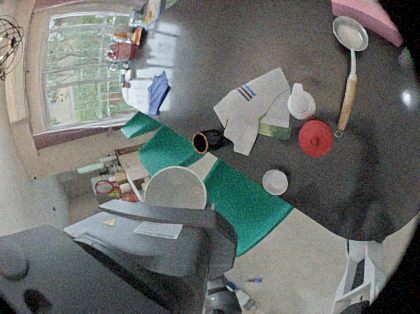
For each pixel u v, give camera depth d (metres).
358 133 0.144
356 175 0.154
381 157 0.090
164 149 1.098
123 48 0.945
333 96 0.180
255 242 0.424
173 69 0.618
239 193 0.710
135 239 0.056
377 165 0.101
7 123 0.765
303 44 0.191
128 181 1.755
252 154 0.403
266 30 0.248
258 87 0.319
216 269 0.067
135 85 1.090
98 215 0.077
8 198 0.590
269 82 0.295
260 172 0.391
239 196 0.694
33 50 0.702
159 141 1.149
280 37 0.229
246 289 1.479
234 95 0.372
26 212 0.900
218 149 0.514
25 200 0.984
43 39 0.732
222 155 0.504
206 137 0.433
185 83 0.574
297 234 0.865
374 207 0.093
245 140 0.407
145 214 0.084
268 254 1.138
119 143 2.386
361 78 0.103
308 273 0.673
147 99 0.930
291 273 0.853
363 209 0.124
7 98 0.614
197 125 0.577
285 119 0.295
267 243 1.149
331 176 0.215
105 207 0.088
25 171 1.205
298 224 0.864
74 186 3.327
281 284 0.935
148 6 0.660
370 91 0.092
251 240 0.459
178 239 0.059
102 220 0.071
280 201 0.575
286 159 0.316
